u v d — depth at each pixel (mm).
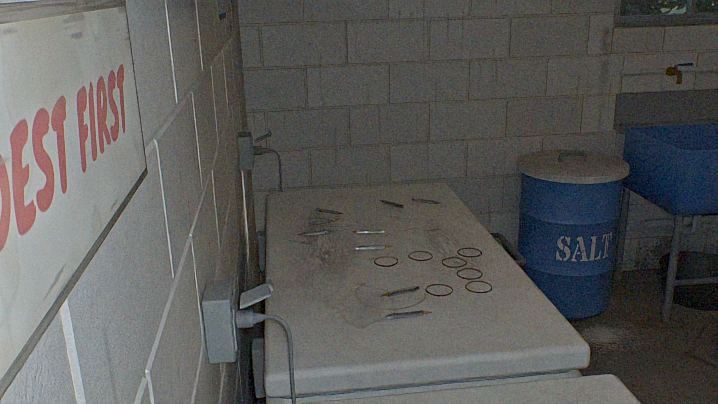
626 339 3086
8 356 328
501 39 3295
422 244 1943
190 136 1145
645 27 3370
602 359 2929
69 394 453
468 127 3414
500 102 3394
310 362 1351
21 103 366
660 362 2895
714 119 3555
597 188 3027
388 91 3308
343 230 2069
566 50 3353
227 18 2281
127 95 626
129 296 633
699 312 3315
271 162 3341
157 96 850
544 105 3430
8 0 387
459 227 2070
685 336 3098
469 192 3529
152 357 729
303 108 3281
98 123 519
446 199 2338
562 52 3354
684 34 3407
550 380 1272
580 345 1393
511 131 3451
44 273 384
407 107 3342
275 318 1218
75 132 459
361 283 1701
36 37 395
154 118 820
